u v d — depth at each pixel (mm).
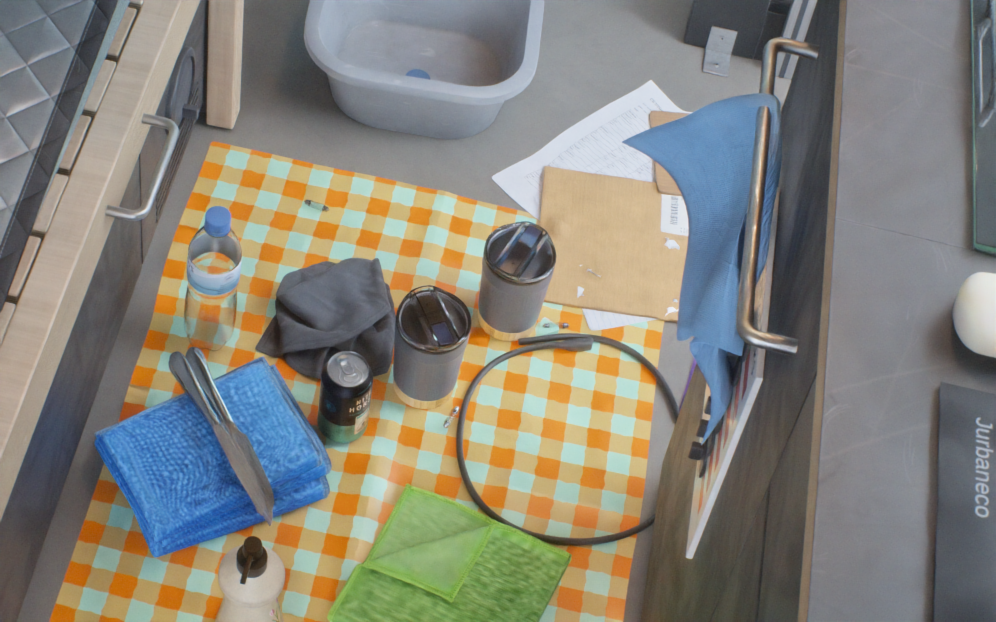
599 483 2119
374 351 2178
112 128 1764
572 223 2342
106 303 2011
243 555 1828
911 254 1158
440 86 2298
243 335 2183
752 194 1388
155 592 1966
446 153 2397
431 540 2037
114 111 1777
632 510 2100
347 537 2034
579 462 2133
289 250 2268
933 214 1181
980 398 1088
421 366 2081
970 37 1290
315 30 2331
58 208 1697
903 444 1068
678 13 2612
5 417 1554
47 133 1636
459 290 2263
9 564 1797
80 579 1964
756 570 1273
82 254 1680
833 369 1095
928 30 1288
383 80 2292
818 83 1457
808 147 1444
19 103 1653
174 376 2044
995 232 1388
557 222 2328
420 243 2297
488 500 2087
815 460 1066
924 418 1081
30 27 1712
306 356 2171
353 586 1985
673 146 1576
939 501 1040
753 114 1451
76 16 1726
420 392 2121
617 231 2338
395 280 2260
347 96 2367
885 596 1004
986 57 1278
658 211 2371
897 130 1223
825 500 1038
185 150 2347
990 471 1057
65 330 1673
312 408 2133
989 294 1106
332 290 2206
